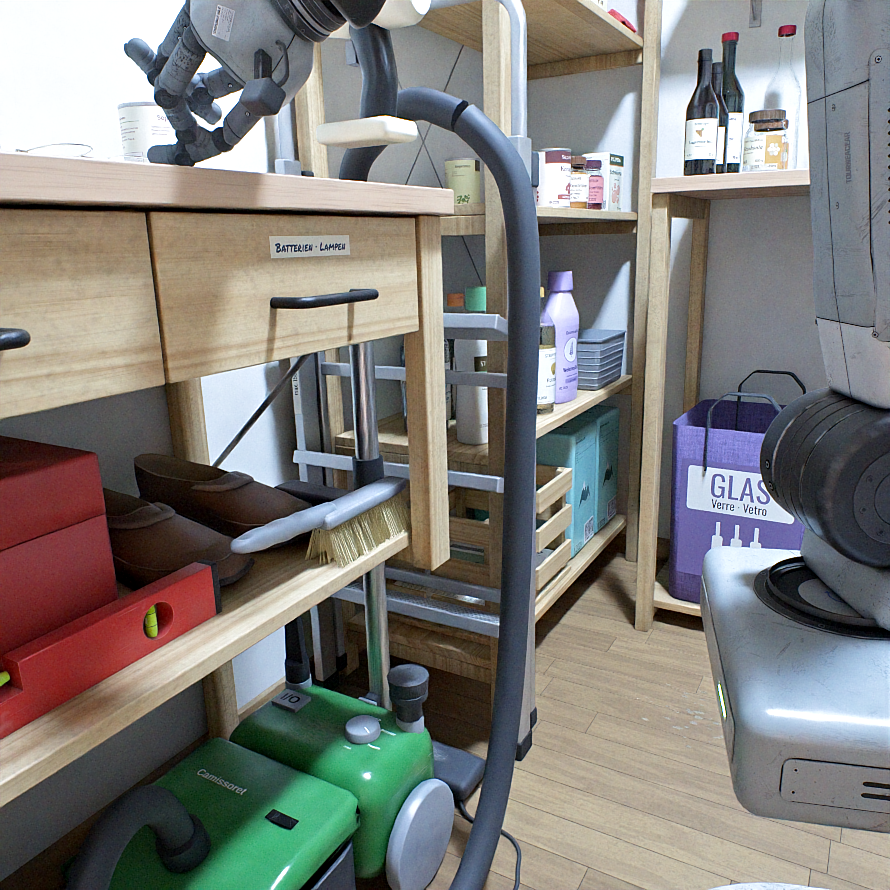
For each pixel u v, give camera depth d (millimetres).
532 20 1482
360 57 803
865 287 508
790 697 477
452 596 1475
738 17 1656
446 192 833
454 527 1371
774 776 465
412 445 899
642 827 1112
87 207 513
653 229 1455
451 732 1342
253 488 922
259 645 1355
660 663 1541
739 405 1791
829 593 613
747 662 521
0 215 439
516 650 977
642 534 1613
